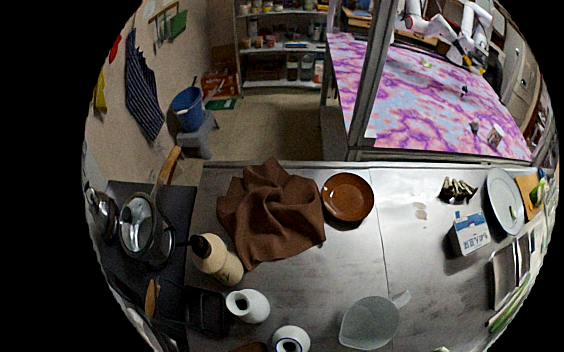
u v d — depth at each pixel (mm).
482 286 385
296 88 2206
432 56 1249
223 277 334
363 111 573
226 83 1951
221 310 338
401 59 1112
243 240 433
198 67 1765
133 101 794
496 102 1094
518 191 547
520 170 672
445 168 611
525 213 512
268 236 452
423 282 410
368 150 683
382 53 429
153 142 1159
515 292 327
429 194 551
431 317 355
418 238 475
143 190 549
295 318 357
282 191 487
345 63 978
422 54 1244
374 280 414
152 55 914
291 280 404
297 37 1764
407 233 482
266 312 309
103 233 331
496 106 1051
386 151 706
